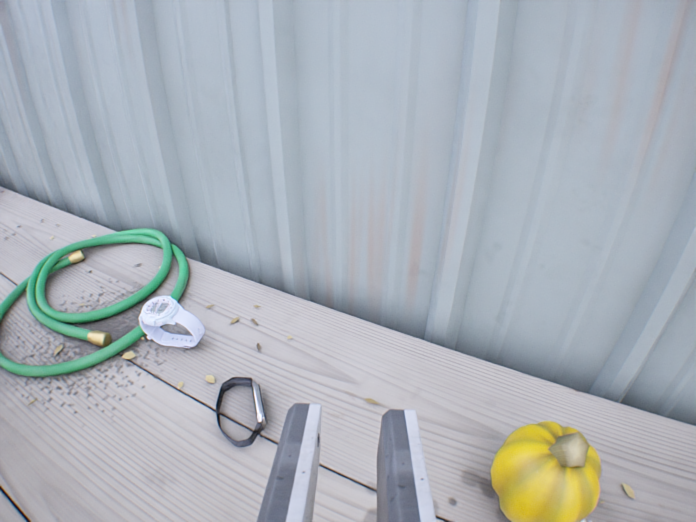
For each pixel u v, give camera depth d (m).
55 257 0.615
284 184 0.511
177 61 0.506
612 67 0.299
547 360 0.489
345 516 0.338
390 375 0.470
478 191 0.406
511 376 0.465
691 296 0.360
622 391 0.436
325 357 0.493
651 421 0.400
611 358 0.439
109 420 0.409
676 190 0.322
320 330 0.531
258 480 0.365
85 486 0.345
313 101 0.451
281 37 0.412
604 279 0.400
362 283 0.565
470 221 0.424
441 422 0.418
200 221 0.659
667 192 0.327
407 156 0.434
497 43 0.320
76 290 0.593
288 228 0.548
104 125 0.645
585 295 0.417
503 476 0.312
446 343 0.532
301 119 0.471
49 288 0.596
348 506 0.346
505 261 0.447
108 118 0.634
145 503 0.338
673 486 0.335
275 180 0.514
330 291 0.603
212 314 0.554
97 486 0.346
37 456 0.364
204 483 0.359
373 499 0.351
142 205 0.717
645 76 0.289
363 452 0.391
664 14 0.256
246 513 0.338
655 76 0.283
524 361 0.506
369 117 0.431
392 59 0.386
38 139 0.772
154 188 0.673
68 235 0.730
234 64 0.470
